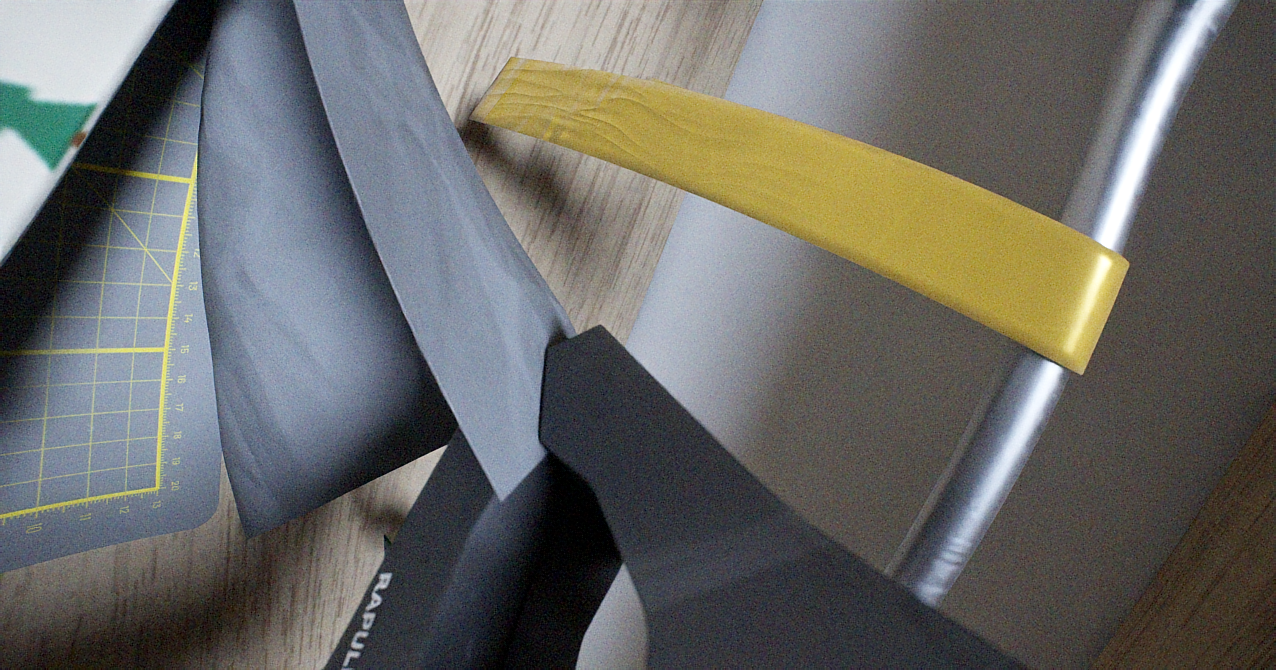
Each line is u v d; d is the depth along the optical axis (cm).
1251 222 20.1
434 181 8.2
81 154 11.9
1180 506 21.3
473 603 6.6
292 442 14.6
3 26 7.5
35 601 15.2
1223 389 20.6
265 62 12.4
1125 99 9.2
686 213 34.4
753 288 32.4
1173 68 8.8
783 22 31.3
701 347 33.9
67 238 12.3
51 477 14.0
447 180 8.7
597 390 8.1
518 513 7.6
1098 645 22.8
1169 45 8.8
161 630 18.6
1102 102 9.7
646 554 5.7
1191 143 21.1
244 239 13.7
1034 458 25.0
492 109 16.7
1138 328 22.5
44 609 15.5
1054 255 9.9
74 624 16.3
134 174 12.9
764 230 32.0
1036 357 10.2
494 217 10.1
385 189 6.8
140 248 13.8
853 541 29.4
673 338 34.8
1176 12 8.7
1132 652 19.7
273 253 13.8
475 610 6.6
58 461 14.0
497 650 6.7
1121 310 22.9
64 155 8.4
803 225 12.3
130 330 14.3
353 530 25.1
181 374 16.1
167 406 16.0
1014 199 25.5
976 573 26.1
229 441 15.5
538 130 15.8
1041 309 10.0
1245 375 20.2
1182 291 21.5
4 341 12.2
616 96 14.9
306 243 13.8
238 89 12.5
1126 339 22.8
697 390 34.0
